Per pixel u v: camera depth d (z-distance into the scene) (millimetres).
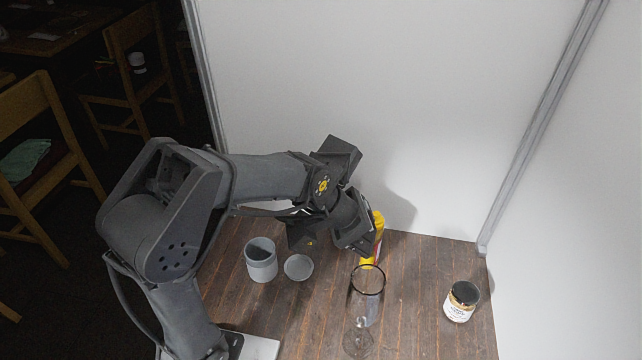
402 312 740
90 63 2815
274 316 733
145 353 1461
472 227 833
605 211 428
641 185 375
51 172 1610
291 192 516
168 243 350
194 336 484
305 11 587
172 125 2556
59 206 2016
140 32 1989
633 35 422
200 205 362
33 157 1586
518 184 701
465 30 559
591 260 441
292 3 583
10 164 1554
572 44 525
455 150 705
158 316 461
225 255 836
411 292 772
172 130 2515
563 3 511
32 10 2171
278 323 723
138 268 346
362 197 722
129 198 376
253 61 664
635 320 358
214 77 703
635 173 387
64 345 1482
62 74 1917
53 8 2196
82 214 1976
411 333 710
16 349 1471
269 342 681
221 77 700
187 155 379
